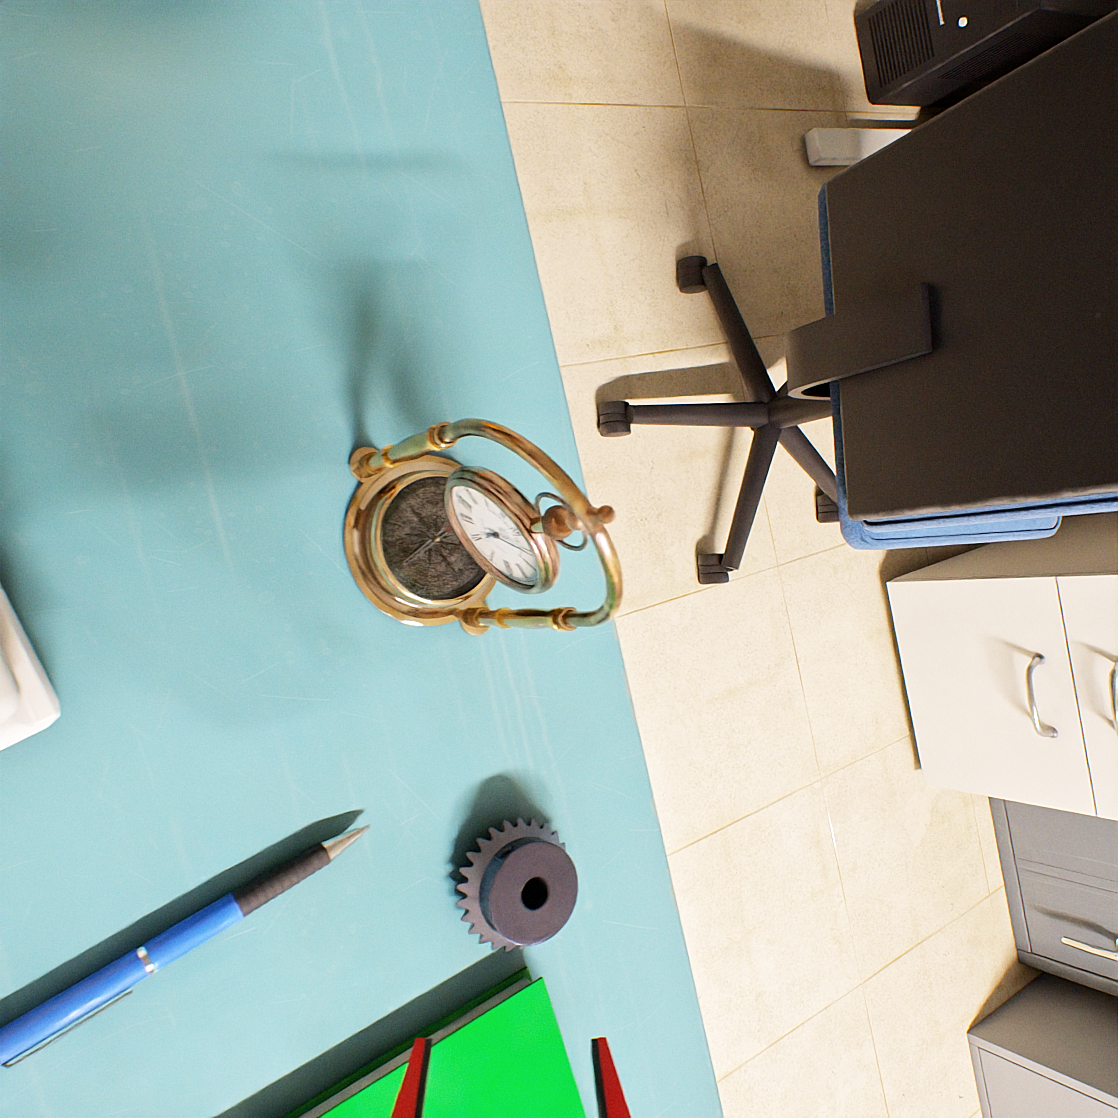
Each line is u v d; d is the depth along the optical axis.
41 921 0.295
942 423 0.959
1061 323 0.835
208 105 0.329
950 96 1.887
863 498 1.065
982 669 1.653
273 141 0.340
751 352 1.522
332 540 0.347
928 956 1.863
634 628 1.516
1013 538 1.311
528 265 0.394
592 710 0.404
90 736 0.304
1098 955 1.789
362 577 0.350
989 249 0.896
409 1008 0.357
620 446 1.513
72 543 0.303
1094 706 1.496
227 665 0.326
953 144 0.925
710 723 1.592
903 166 0.982
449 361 0.374
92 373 0.307
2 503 0.293
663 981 0.419
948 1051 1.885
